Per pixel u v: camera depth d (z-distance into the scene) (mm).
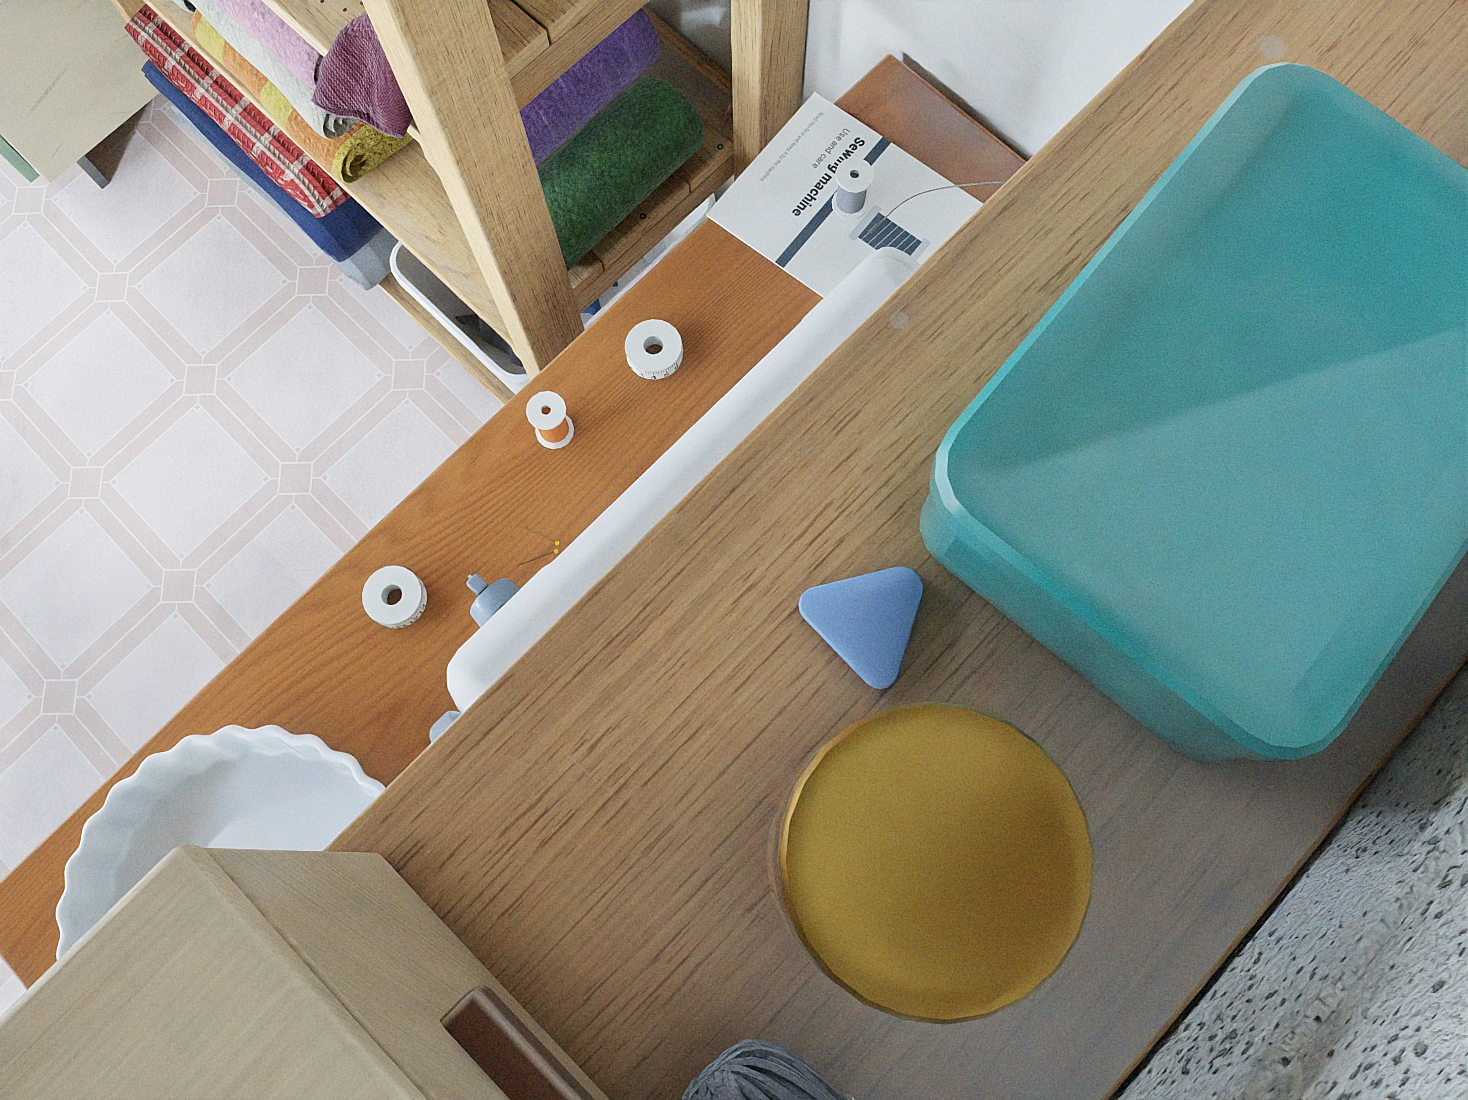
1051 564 333
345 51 836
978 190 984
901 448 411
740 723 388
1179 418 347
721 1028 365
